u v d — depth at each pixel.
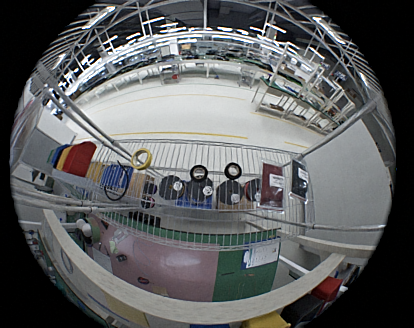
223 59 2.172
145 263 0.374
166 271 0.365
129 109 2.197
